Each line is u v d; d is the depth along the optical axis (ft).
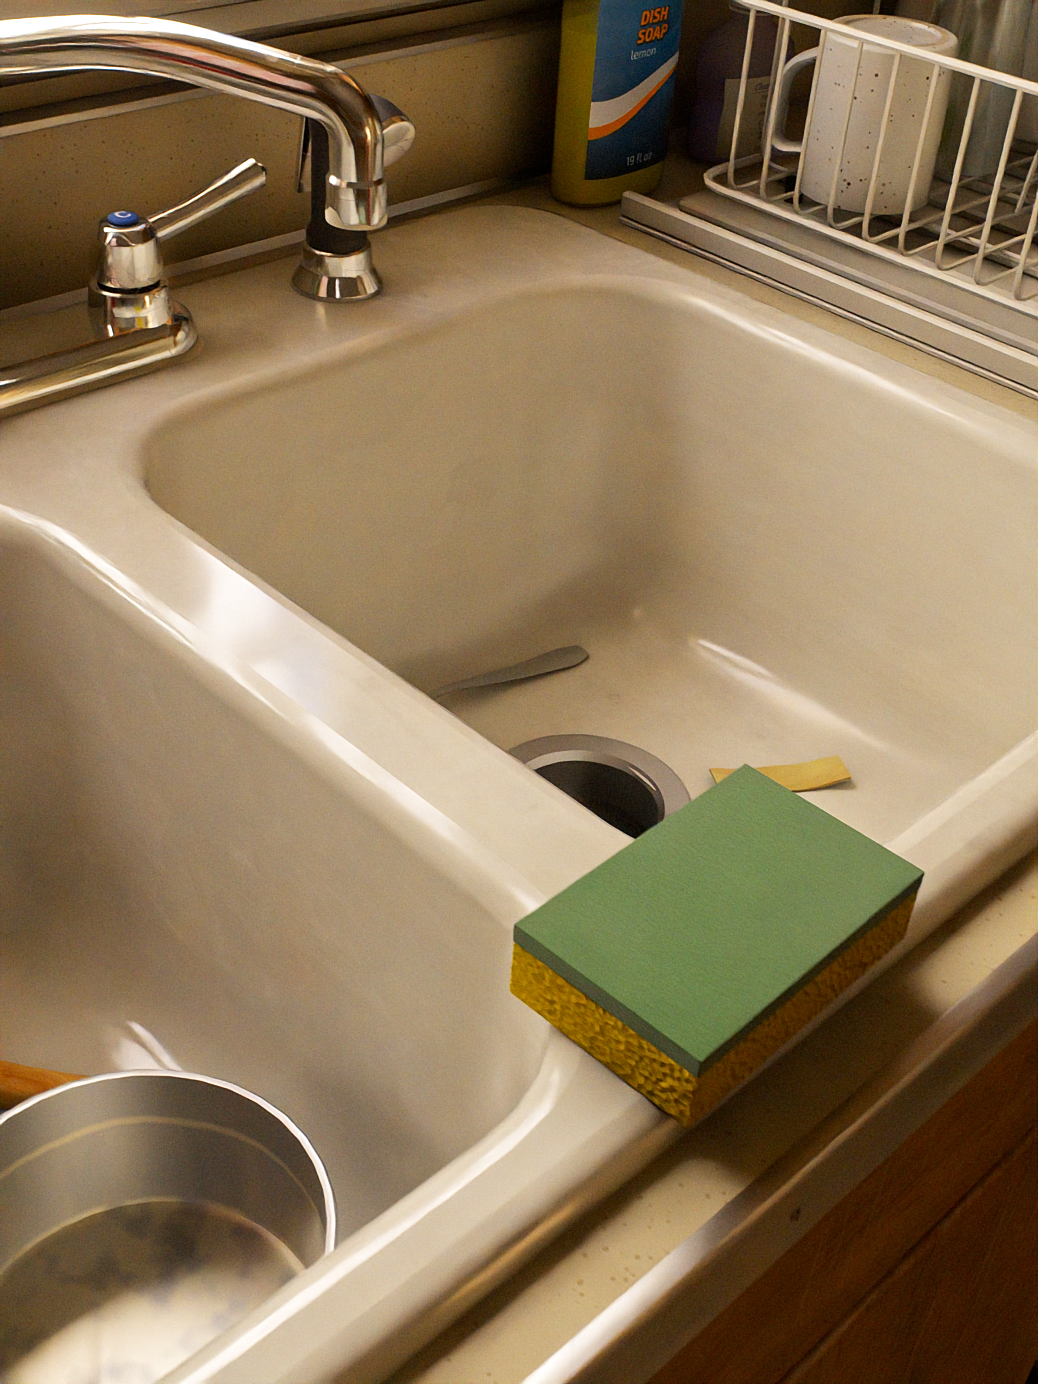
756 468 3.026
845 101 3.101
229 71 2.007
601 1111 1.488
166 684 2.087
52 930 2.497
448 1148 1.966
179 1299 2.024
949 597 2.813
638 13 3.212
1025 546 2.672
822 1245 1.901
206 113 2.885
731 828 1.669
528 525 3.233
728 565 3.158
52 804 2.465
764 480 3.022
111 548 2.187
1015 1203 2.607
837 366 2.828
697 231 3.230
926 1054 1.617
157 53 2.023
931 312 3.060
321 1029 2.099
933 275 2.983
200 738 2.070
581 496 3.256
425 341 2.824
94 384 2.545
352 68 3.063
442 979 1.848
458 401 2.942
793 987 1.505
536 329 3.008
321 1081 2.148
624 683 3.137
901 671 2.942
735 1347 1.846
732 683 3.144
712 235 3.206
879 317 2.996
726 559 3.156
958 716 2.884
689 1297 1.435
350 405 2.760
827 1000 1.597
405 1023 1.940
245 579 2.149
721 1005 1.473
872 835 2.827
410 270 3.003
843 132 3.009
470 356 2.915
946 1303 2.598
